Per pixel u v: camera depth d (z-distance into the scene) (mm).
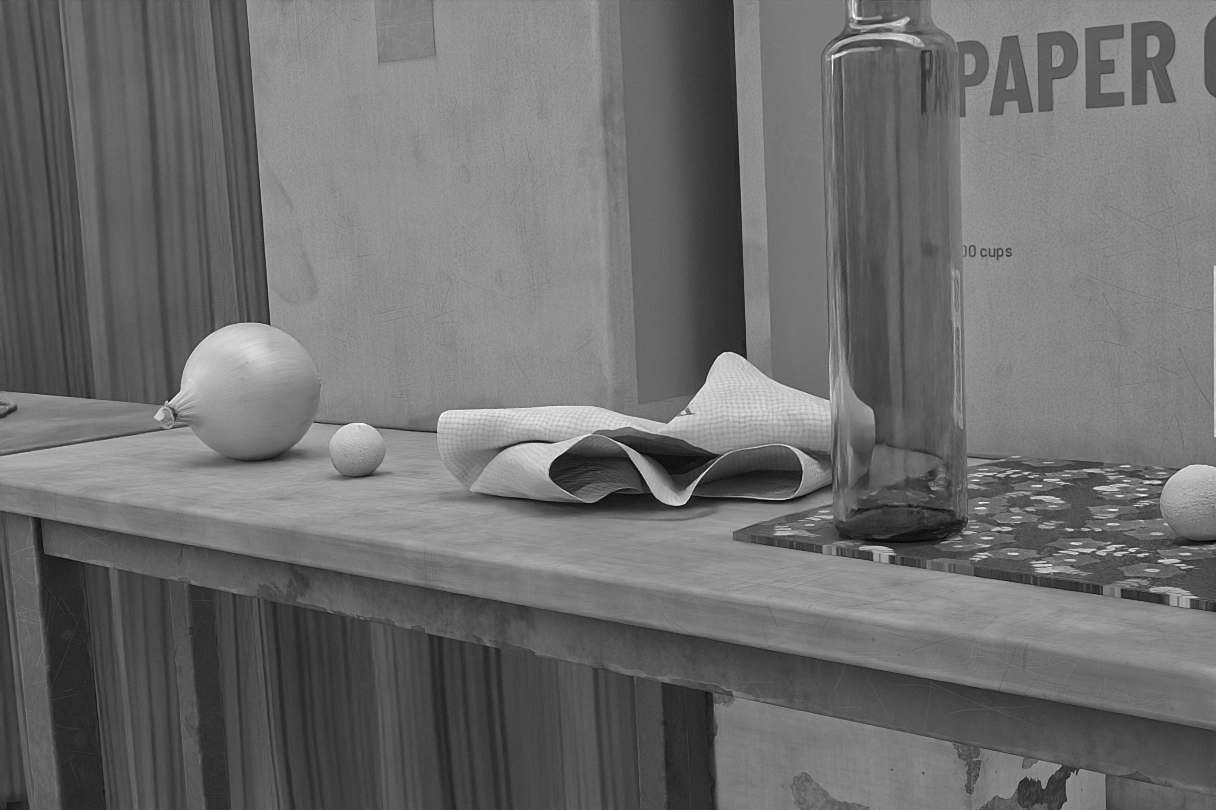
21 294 2063
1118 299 770
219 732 1517
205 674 1503
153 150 1861
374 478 860
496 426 767
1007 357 813
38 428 1447
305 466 910
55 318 2081
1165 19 739
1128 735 529
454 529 721
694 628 598
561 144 915
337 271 1049
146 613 1923
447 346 993
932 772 1361
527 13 918
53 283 2076
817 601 569
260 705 1900
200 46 1831
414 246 1001
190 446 1006
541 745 1653
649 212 926
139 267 1874
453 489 817
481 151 955
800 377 897
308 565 744
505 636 715
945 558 608
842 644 556
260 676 1871
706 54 956
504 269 955
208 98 1828
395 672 1659
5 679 2309
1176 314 753
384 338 1028
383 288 1023
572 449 773
